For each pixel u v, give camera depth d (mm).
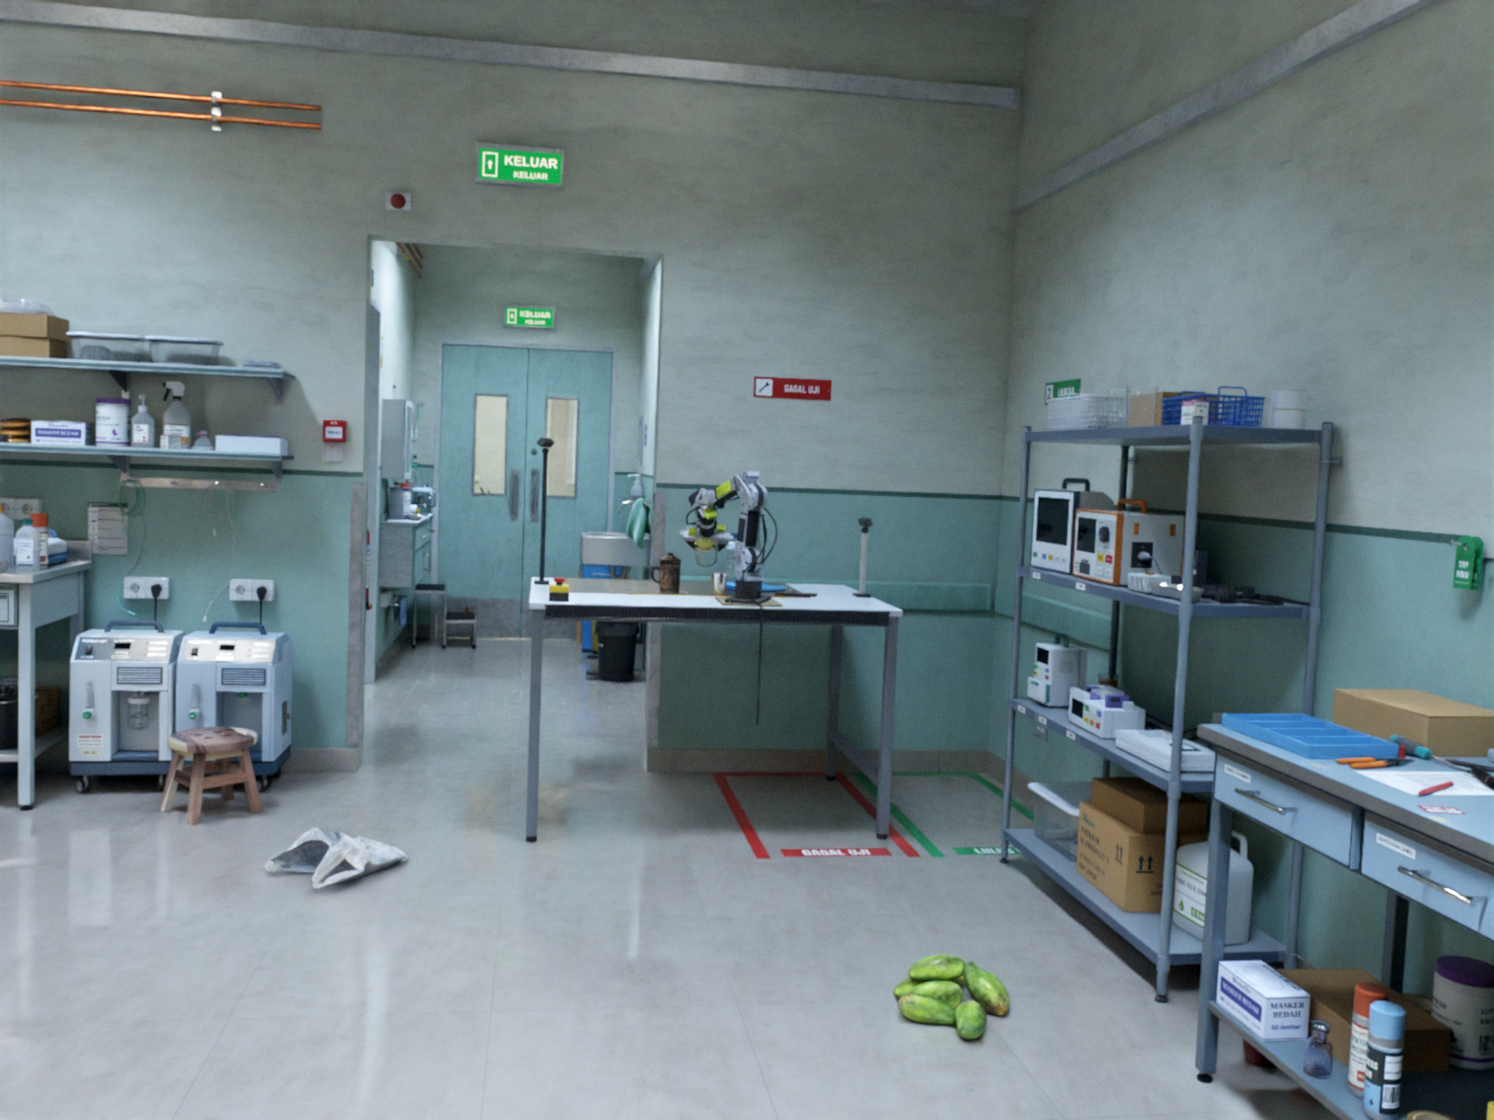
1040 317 5223
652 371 8115
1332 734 2680
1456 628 2807
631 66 5189
